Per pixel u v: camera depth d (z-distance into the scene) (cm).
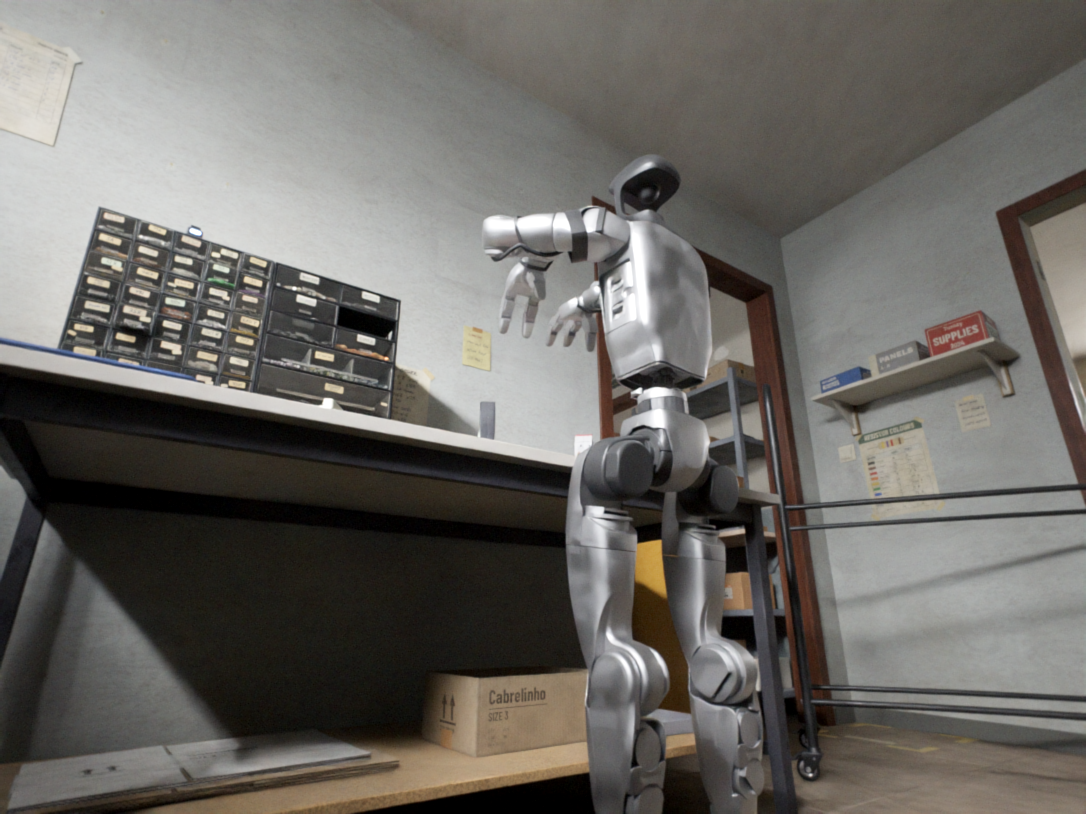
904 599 263.0
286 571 151.8
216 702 136.0
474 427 196.4
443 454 104.6
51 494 123.3
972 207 270.0
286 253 175.2
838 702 170.9
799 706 269.2
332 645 153.3
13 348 71.3
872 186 312.6
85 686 124.2
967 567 245.6
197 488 133.6
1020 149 258.8
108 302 118.8
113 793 81.6
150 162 160.2
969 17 228.6
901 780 170.3
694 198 313.5
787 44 237.3
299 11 201.3
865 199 314.6
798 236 345.8
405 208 204.4
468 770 101.7
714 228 316.8
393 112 212.8
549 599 194.9
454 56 238.6
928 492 262.8
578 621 87.7
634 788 74.3
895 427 279.8
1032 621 225.5
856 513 287.8
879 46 238.7
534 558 195.9
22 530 118.8
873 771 180.2
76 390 76.6
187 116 169.4
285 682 144.9
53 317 138.4
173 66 171.1
